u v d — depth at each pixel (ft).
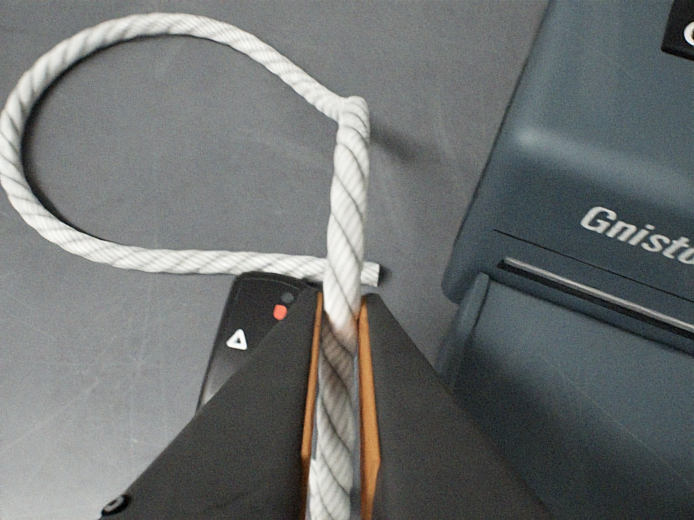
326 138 0.887
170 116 0.906
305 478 0.296
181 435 0.290
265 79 0.936
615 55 0.442
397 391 0.342
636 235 0.452
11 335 0.759
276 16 0.993
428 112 0.906
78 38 0.928
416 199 0.841
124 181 0.857
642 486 0.533
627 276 0.511
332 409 0.456
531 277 0.585
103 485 0.682
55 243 0.815
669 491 0.532
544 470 0.540
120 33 0.946
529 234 0.516
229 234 0.819
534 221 0.494
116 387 0.730
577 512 0.525
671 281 0.489
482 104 0.912
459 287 0.687
